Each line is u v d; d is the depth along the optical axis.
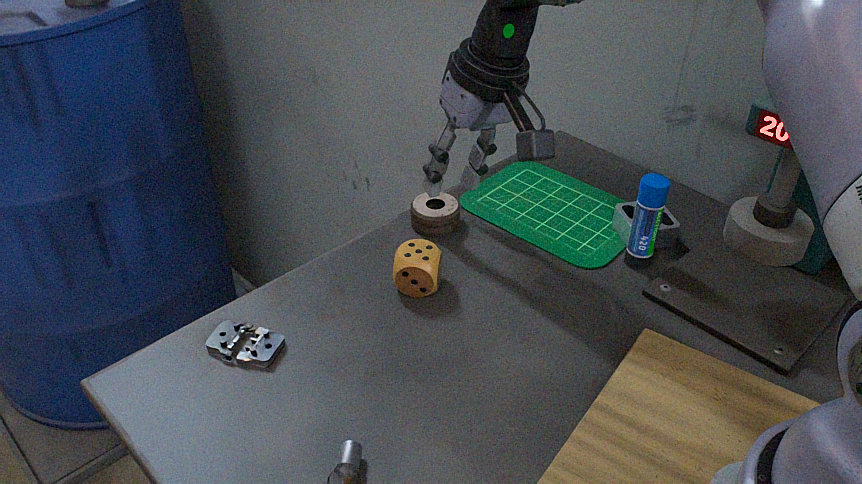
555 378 0.583
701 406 0.548
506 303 0.654
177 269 1.456
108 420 0.544
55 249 1.272
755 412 0.544
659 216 0.659
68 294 1.334
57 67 1.110
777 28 0.323
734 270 0.683
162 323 1.479
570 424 0.546
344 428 0.541
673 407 0.547
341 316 0.638
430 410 0.555
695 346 0.613
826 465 0.324
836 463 0.319
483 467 0.515
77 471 1.467
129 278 1.376
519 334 0.623
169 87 1.304
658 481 0.495
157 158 1.311
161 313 1.466
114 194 1.274
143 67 1.227
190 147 1.409
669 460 0.509
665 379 0.570
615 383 0.566
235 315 0.637
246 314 0.639
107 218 1.287
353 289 0.667
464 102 0.621
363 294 0.662
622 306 0.653
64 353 1.414
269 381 0.577
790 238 0.580
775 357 0.593
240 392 0.567
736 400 0.553
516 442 0.532
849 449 0.317
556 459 0.509
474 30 0.603
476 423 0.546
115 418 0.545
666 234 0.710
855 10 0.297
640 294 0.666
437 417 0.550
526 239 0.728
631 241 0.683
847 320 0.319
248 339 0.614
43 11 1.153
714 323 0.624
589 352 0.606
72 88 1.140
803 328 0.620
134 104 1.233
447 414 0.552
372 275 0.684
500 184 0.809
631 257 0.690
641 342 0.602
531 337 0.620
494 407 0.558
